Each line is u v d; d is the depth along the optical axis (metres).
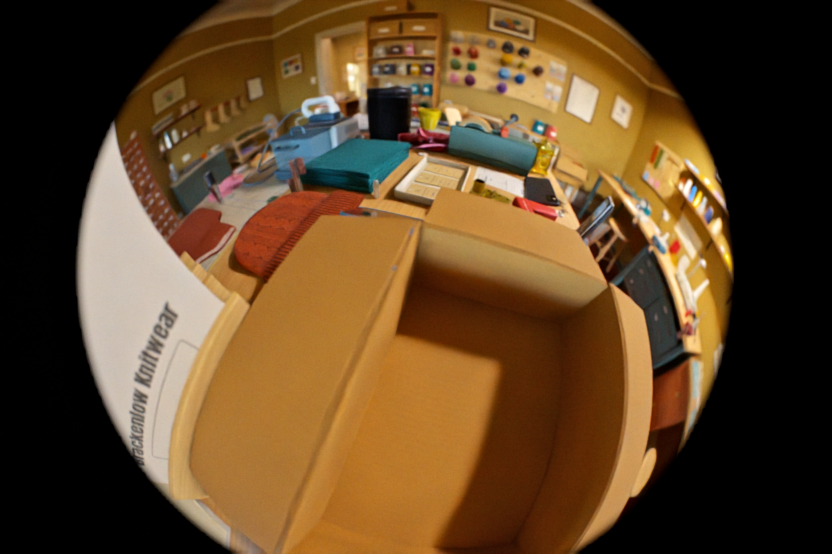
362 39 2.230
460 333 0.212
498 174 0.464
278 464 0.061
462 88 1.702
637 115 0.655
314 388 0.093
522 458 0.121
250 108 1.821
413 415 0.160
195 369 0.088
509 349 0.198
